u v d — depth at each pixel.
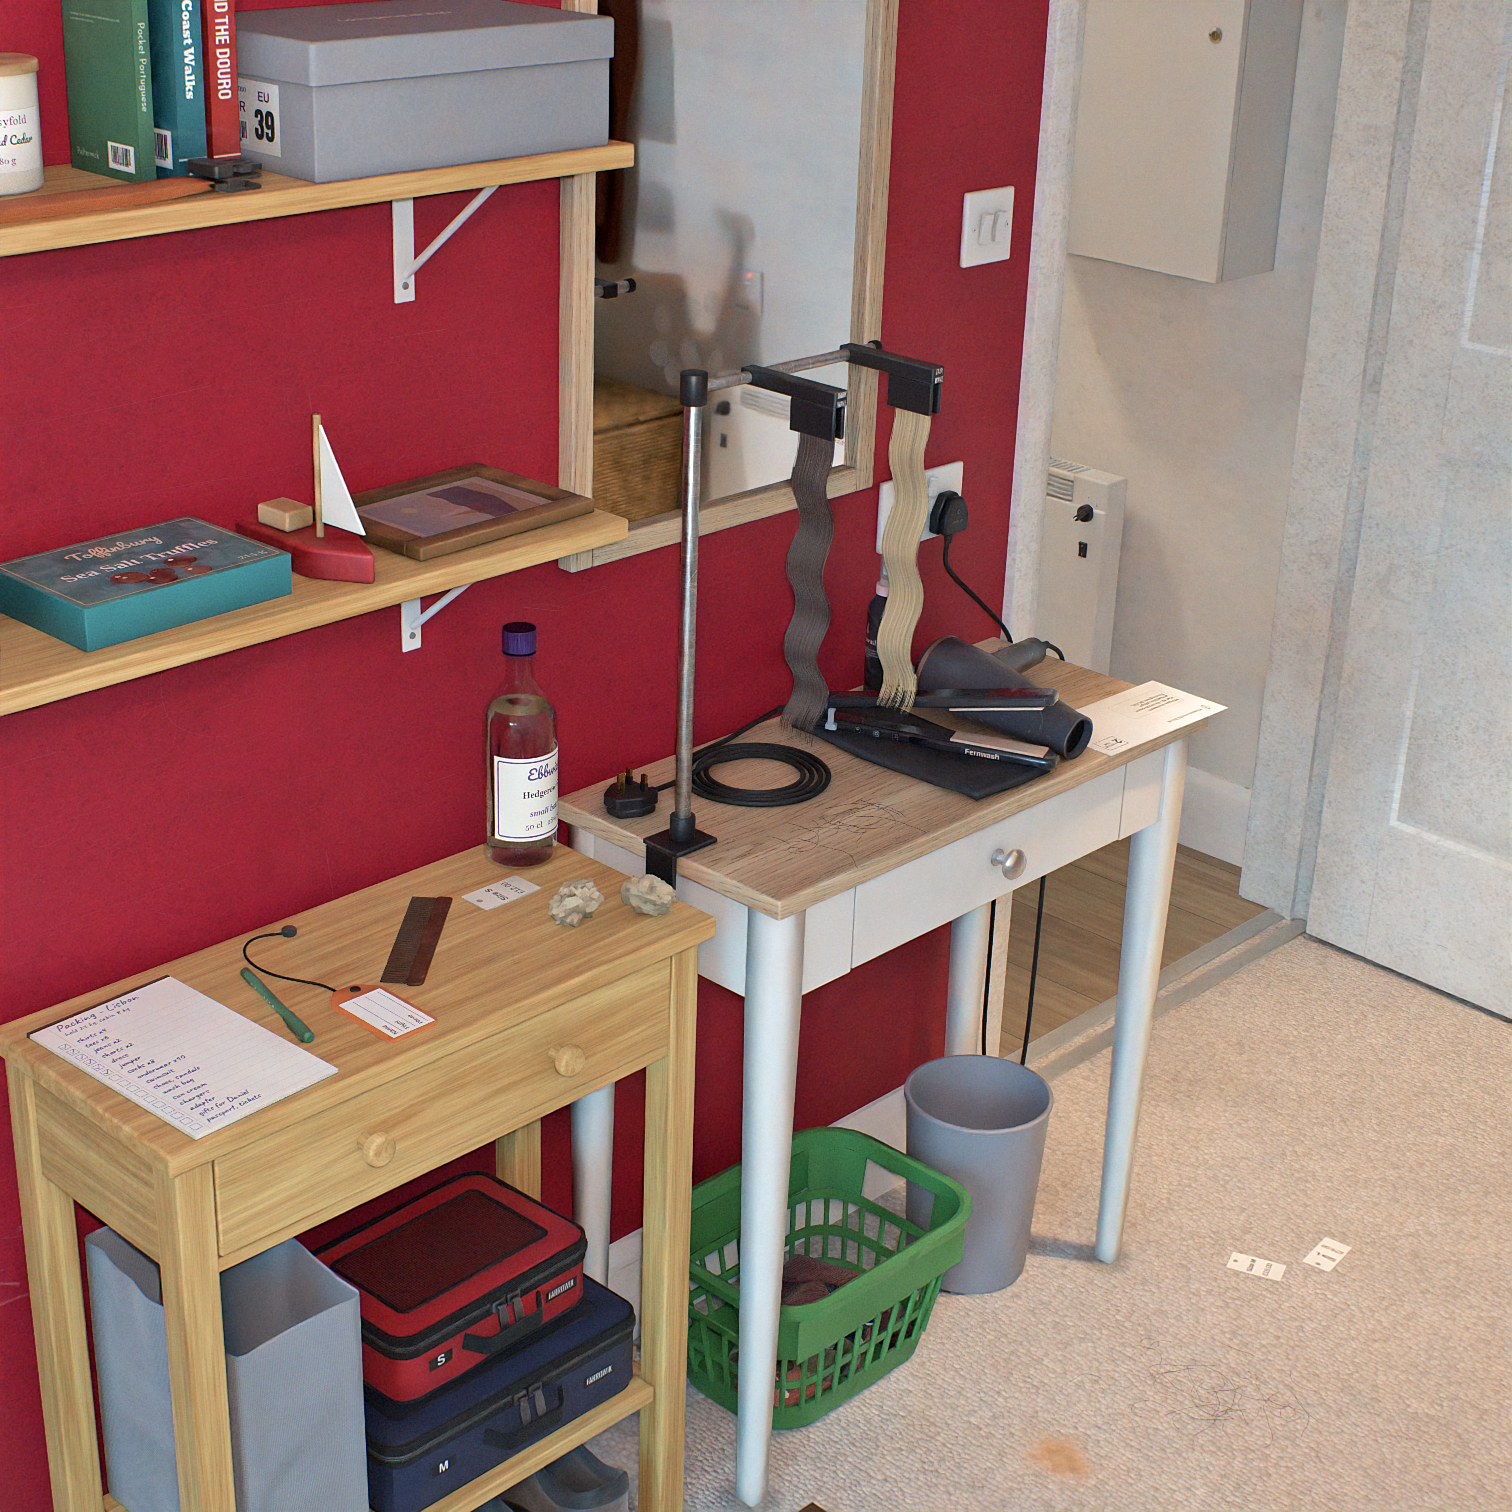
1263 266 3.827
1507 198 3.365
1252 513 4.005
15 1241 2.210
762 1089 2.438
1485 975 3.714
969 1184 2.948
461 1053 2.144
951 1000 3.163
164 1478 2.240
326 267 2.141
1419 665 3.668
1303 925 3.988
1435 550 3.596
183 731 2.179
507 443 2.361
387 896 2.347
